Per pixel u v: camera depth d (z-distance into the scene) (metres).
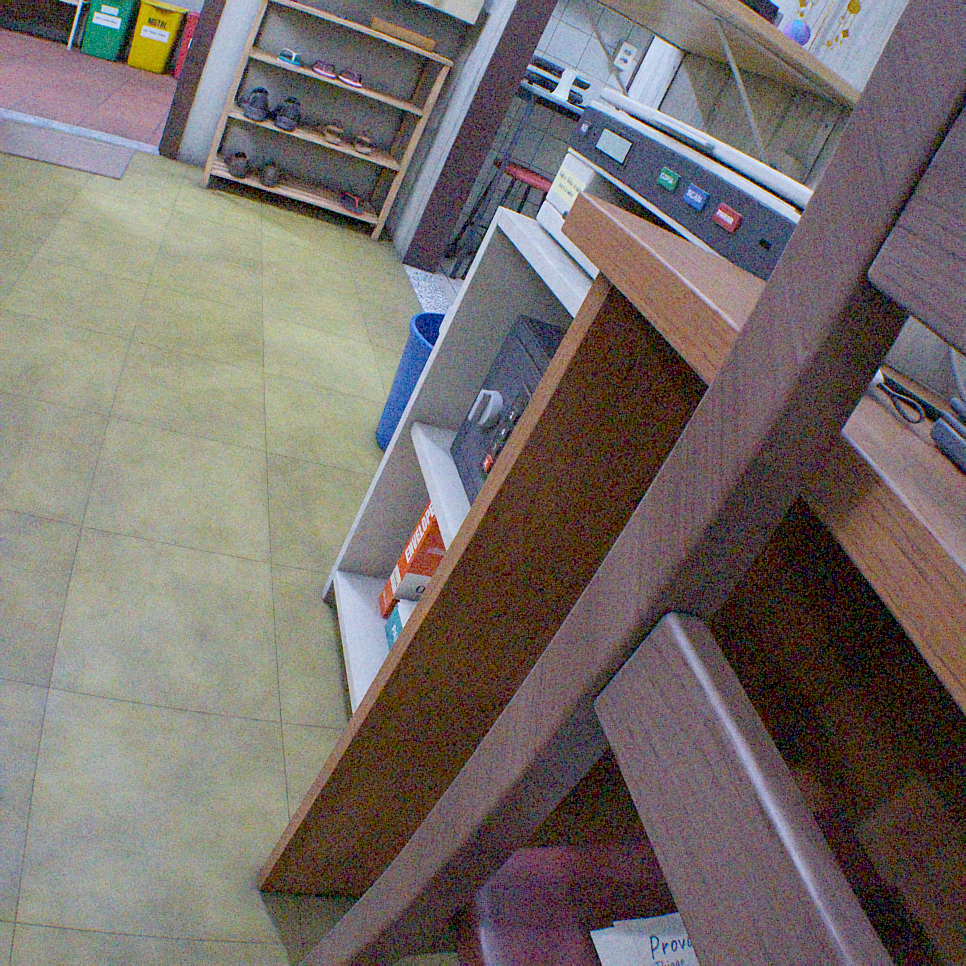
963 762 0.542
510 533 0.469
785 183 0.478
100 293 1.646
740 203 0.514
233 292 1.920
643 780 0.200
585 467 0.447
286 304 1.986
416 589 1.051
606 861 0.390
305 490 1.365
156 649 0.952
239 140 2.712
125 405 1.349
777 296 0.175
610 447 0.441
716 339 0.259
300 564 1.202
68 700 0.833
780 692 0.676
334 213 2.864
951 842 0.531
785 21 1.020
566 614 0.528
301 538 1.254
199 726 0.886
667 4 0.906
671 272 0.291
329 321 2.004
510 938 0.330
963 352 0.125
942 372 0.416
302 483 1.378
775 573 0.552
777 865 0.150
